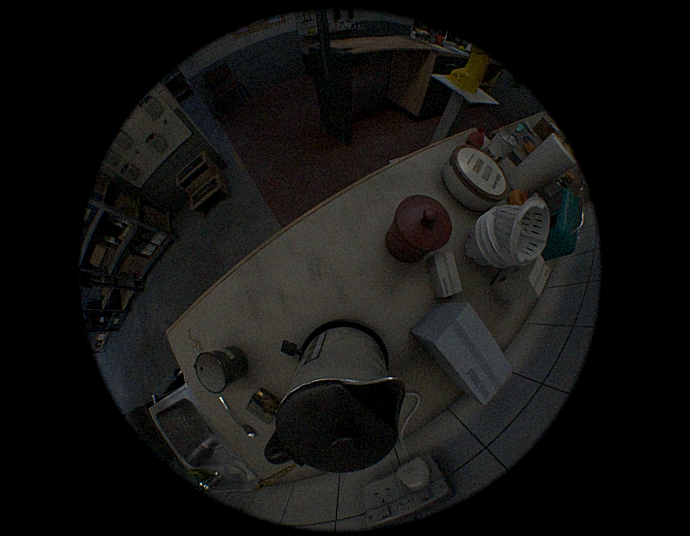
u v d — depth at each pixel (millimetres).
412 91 1229
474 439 166
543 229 186
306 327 344
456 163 316
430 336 244
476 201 330
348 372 143
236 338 346
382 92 1723
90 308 728
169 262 1411
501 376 196
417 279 348
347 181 1418
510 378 218
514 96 1047
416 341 324
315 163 1481
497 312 318
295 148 1544
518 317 309
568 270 247
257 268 374
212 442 417
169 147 916
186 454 312
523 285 232
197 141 1096
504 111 1377
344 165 1456
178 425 387
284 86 1927
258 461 276
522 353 239
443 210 254
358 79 1844
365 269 358
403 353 321
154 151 825
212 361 302
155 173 995
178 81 1966
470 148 326
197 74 1041
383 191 390
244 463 293
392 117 1583
